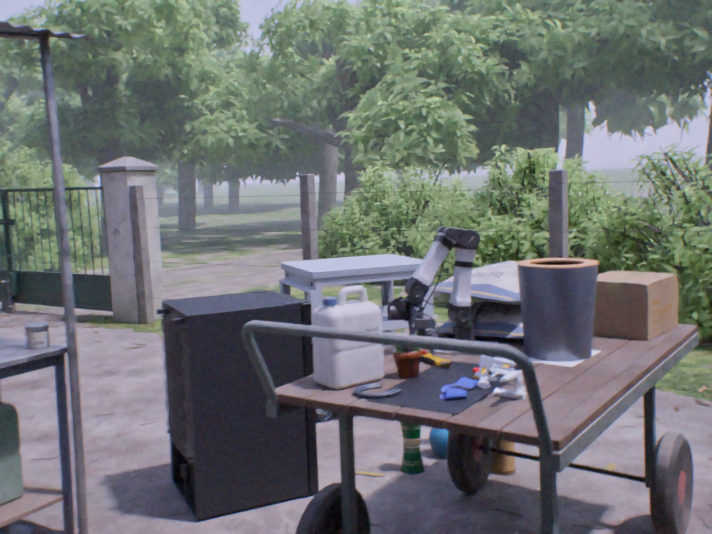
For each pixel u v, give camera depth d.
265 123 16.033
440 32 14.573
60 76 15.619
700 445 3.843
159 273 7.898
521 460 3.680
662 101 22.300
